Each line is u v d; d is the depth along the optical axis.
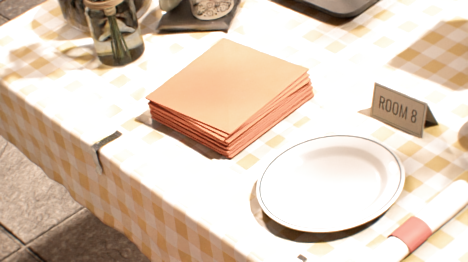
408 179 1.672
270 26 2.006
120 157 1.815
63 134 1.909
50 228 2.907
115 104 1.919
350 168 1.698
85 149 1.873
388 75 1.852
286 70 1.839
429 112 1.730
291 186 1.691
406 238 1.552
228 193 1.716
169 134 1.839
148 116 1.881
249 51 1.893
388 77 1.848
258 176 1.731
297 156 1.724
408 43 1.904
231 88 1.829
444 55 1.865
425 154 1.704
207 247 1.693
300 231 1.633
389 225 1.612
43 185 3.028
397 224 1.610
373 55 1.897
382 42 1.918
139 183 1.774
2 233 2.919
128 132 1.861
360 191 1.659
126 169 1.795
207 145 1.794
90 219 2.901
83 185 1.933
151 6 2.115
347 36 1.947
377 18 1.969
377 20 1.965
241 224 1.662
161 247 1.794
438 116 1.760
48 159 2.021
